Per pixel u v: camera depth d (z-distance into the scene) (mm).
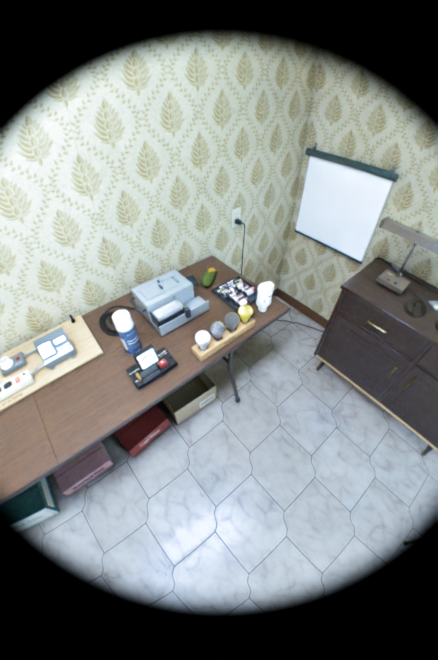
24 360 964
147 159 984
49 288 1021
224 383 1784
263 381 1795
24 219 818
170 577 1042
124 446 1374
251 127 1198
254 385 1774
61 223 913
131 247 1173
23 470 707
